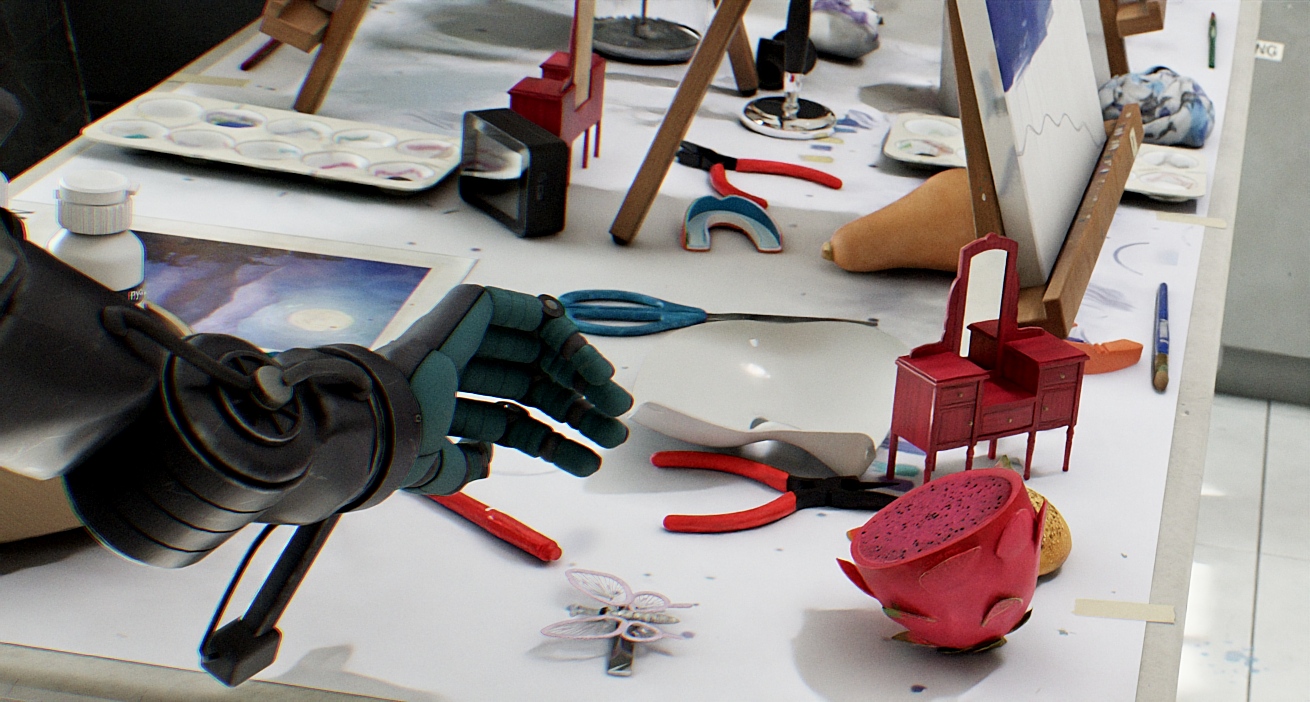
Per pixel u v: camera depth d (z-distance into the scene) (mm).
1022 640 1367
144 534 1021
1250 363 3740
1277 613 3156
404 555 1364
